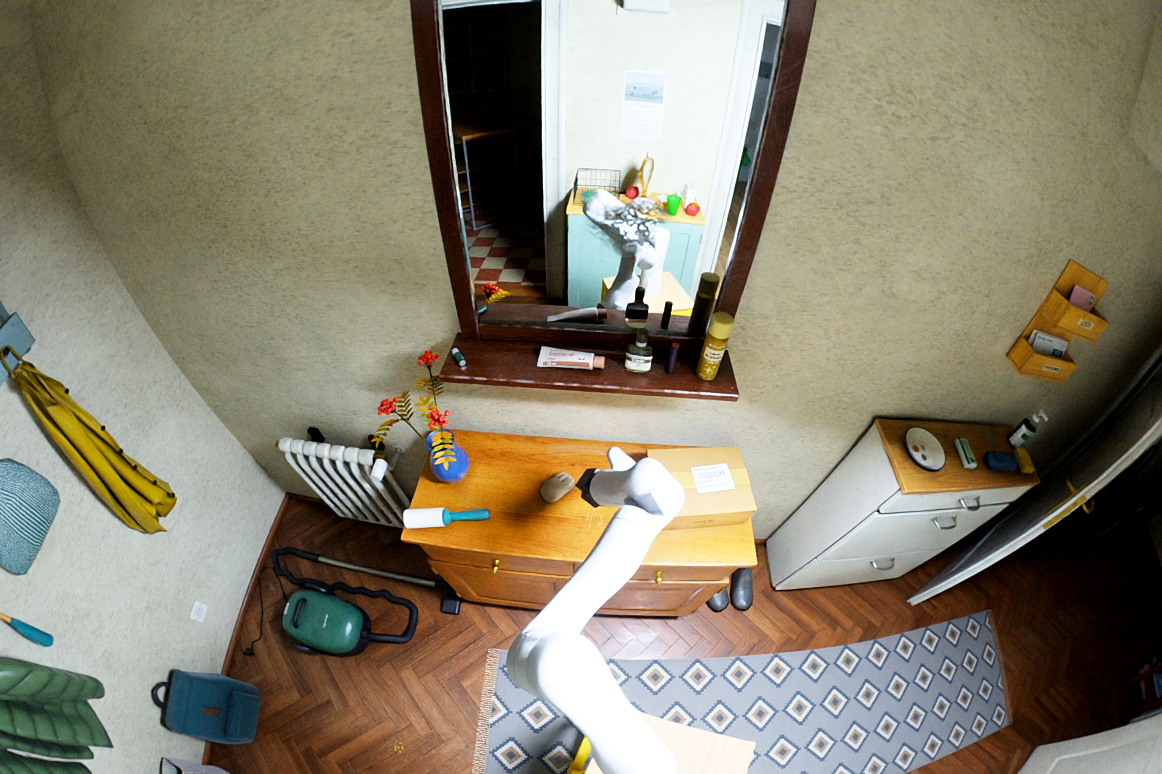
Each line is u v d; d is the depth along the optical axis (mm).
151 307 869
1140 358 701
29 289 418
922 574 1624
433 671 1358
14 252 336
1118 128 280
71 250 547
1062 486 1023
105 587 666
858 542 1154
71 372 613
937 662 1292
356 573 1603
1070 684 950
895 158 540
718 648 1469
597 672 406
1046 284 637
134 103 405
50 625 394
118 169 510
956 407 1016
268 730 1036
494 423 1194
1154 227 373
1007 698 1055
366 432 1287
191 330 948
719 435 1176
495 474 1095
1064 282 608
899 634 1427
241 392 1175
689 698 1325
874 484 1031
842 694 1275
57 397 503
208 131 514
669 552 962
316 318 911
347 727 1136
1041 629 1253
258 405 1226
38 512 409
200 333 958
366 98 528
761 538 1775
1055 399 938
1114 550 1440
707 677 1382
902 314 792
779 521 1628
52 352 534
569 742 1203
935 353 866
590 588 506
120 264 729
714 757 680
